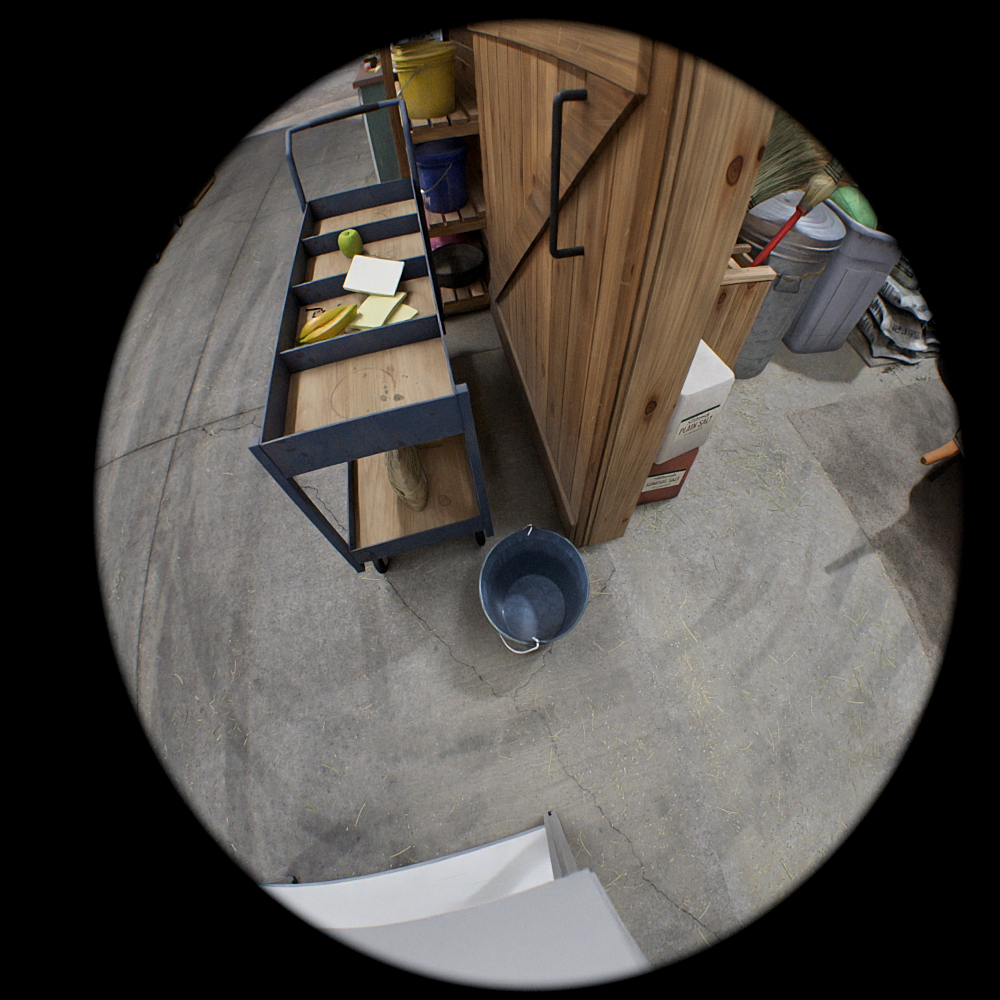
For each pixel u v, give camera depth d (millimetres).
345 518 1474
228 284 2368
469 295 2156
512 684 1186
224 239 2754
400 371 904
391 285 1009
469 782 1056
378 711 1147
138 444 1692
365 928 374
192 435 1703
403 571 1368
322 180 3202
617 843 976
